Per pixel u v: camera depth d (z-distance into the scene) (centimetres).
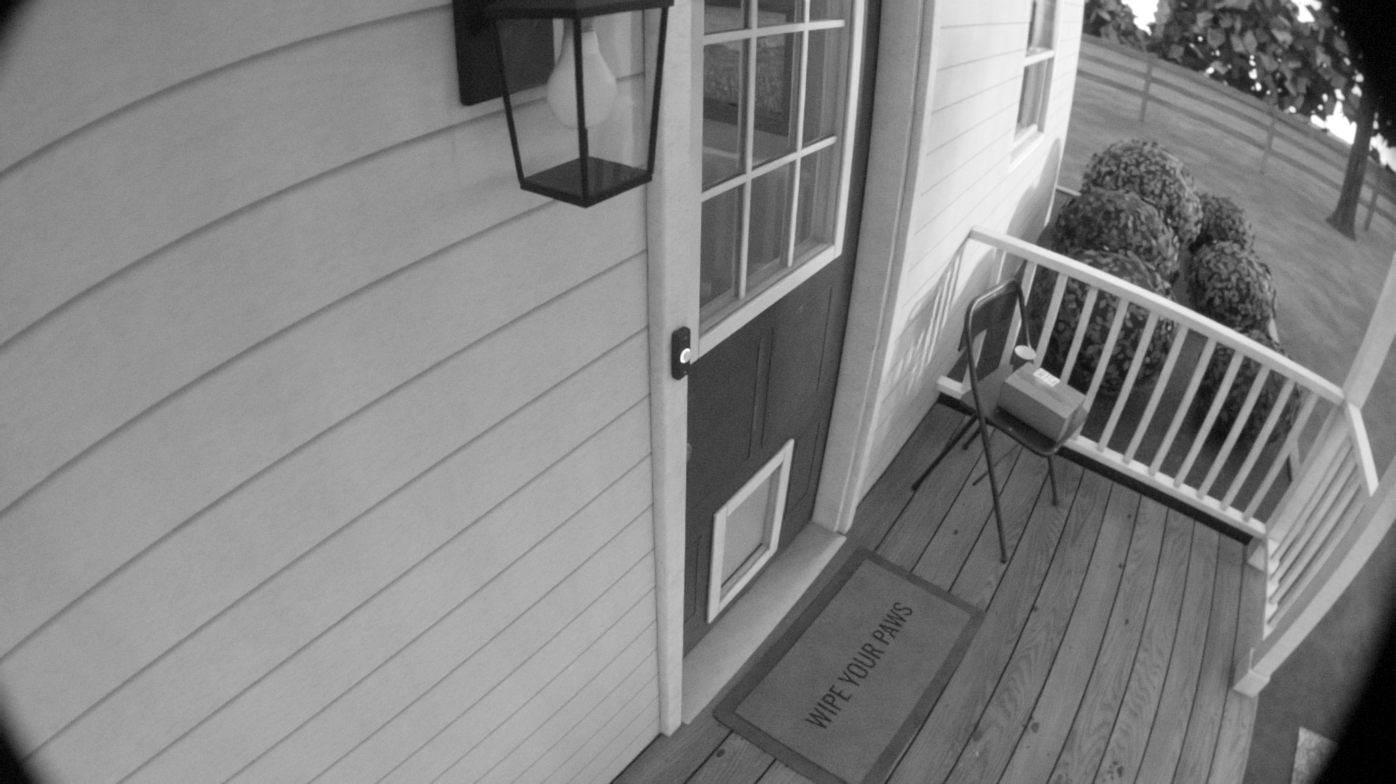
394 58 49.8
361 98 49.1
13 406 31.7
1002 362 247.0
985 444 205.0
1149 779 136.5
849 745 162.3
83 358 36.5
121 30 29.8
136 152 35.0
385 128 52.2
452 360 69.0
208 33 35.7
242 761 59.5
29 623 34.8
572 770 134.4
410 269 60.5
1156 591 193.3
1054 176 402.0
